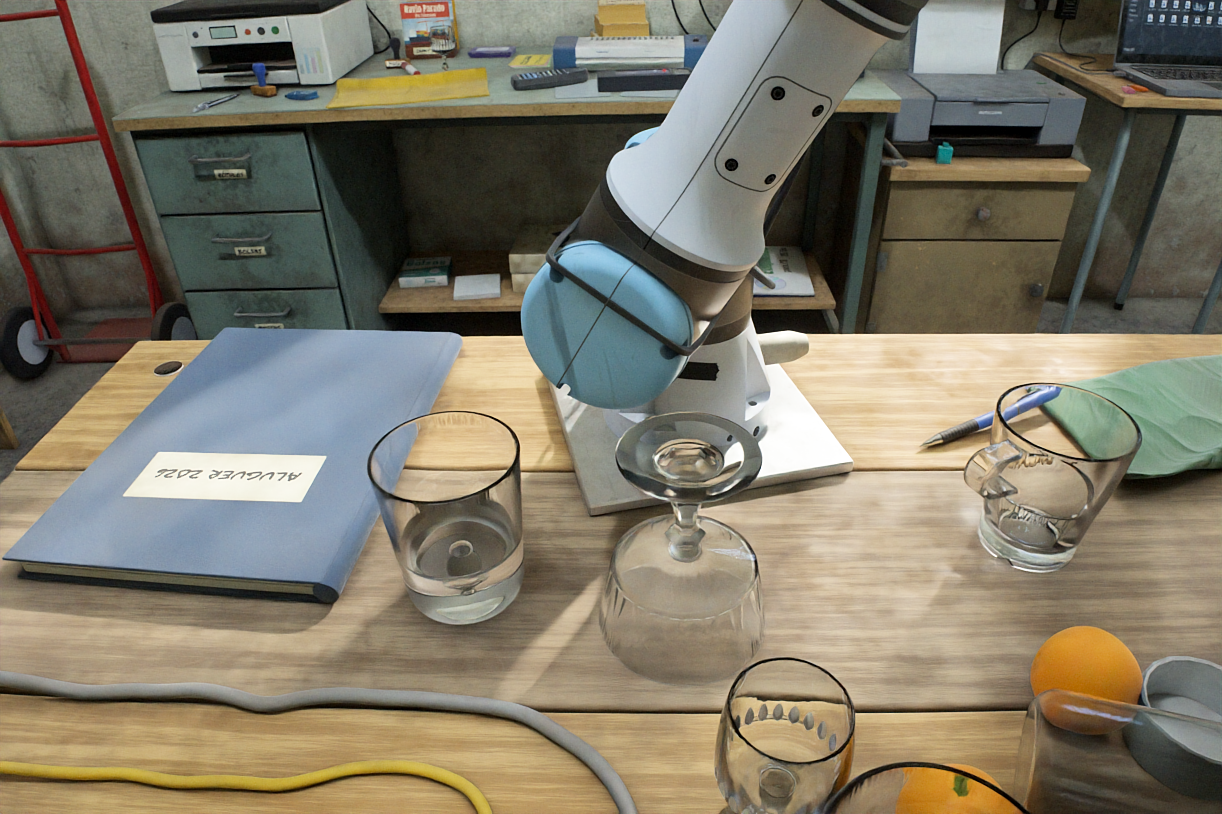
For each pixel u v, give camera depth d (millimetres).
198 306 1872
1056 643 393
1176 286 2413
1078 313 2360
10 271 2266
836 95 343
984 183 1814
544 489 567
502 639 458
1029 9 1958
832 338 733
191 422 614
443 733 408
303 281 1829
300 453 578
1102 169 2219
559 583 493
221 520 519
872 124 1603
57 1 1717
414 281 2168
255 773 390
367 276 2004
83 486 551
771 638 454
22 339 2117
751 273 492
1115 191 2254
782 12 318
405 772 386
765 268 2191
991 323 2016
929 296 1979
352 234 1896
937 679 427
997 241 1894
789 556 507
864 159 1660
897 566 497
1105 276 2403
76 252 2040
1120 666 374
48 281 2427
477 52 1955
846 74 334
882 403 645
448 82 1714
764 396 599
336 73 1768
